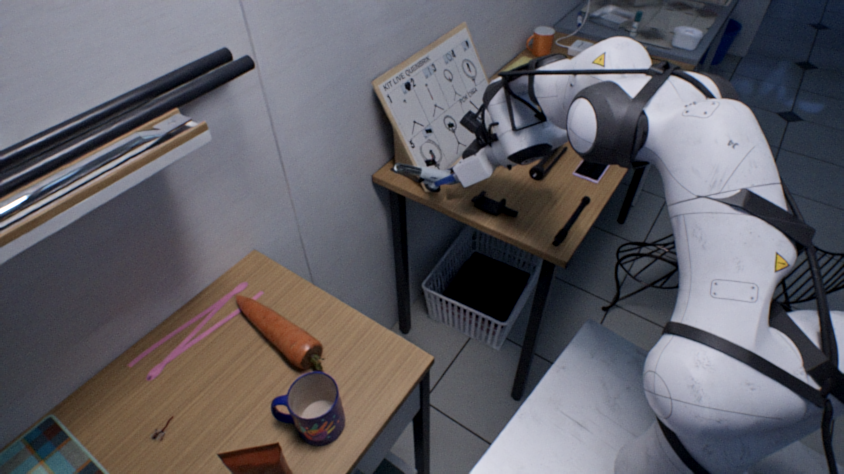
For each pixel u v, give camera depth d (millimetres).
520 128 978
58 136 680
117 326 933
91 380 923
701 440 596
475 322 2004
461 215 1315
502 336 1979
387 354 953
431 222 1932
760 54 3673
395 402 884
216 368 937
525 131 985
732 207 509
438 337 1985
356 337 981
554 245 1224
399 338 977
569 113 646
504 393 1812
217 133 946
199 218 991
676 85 608
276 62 995
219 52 839
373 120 1347
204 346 971
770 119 3059
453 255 2114
